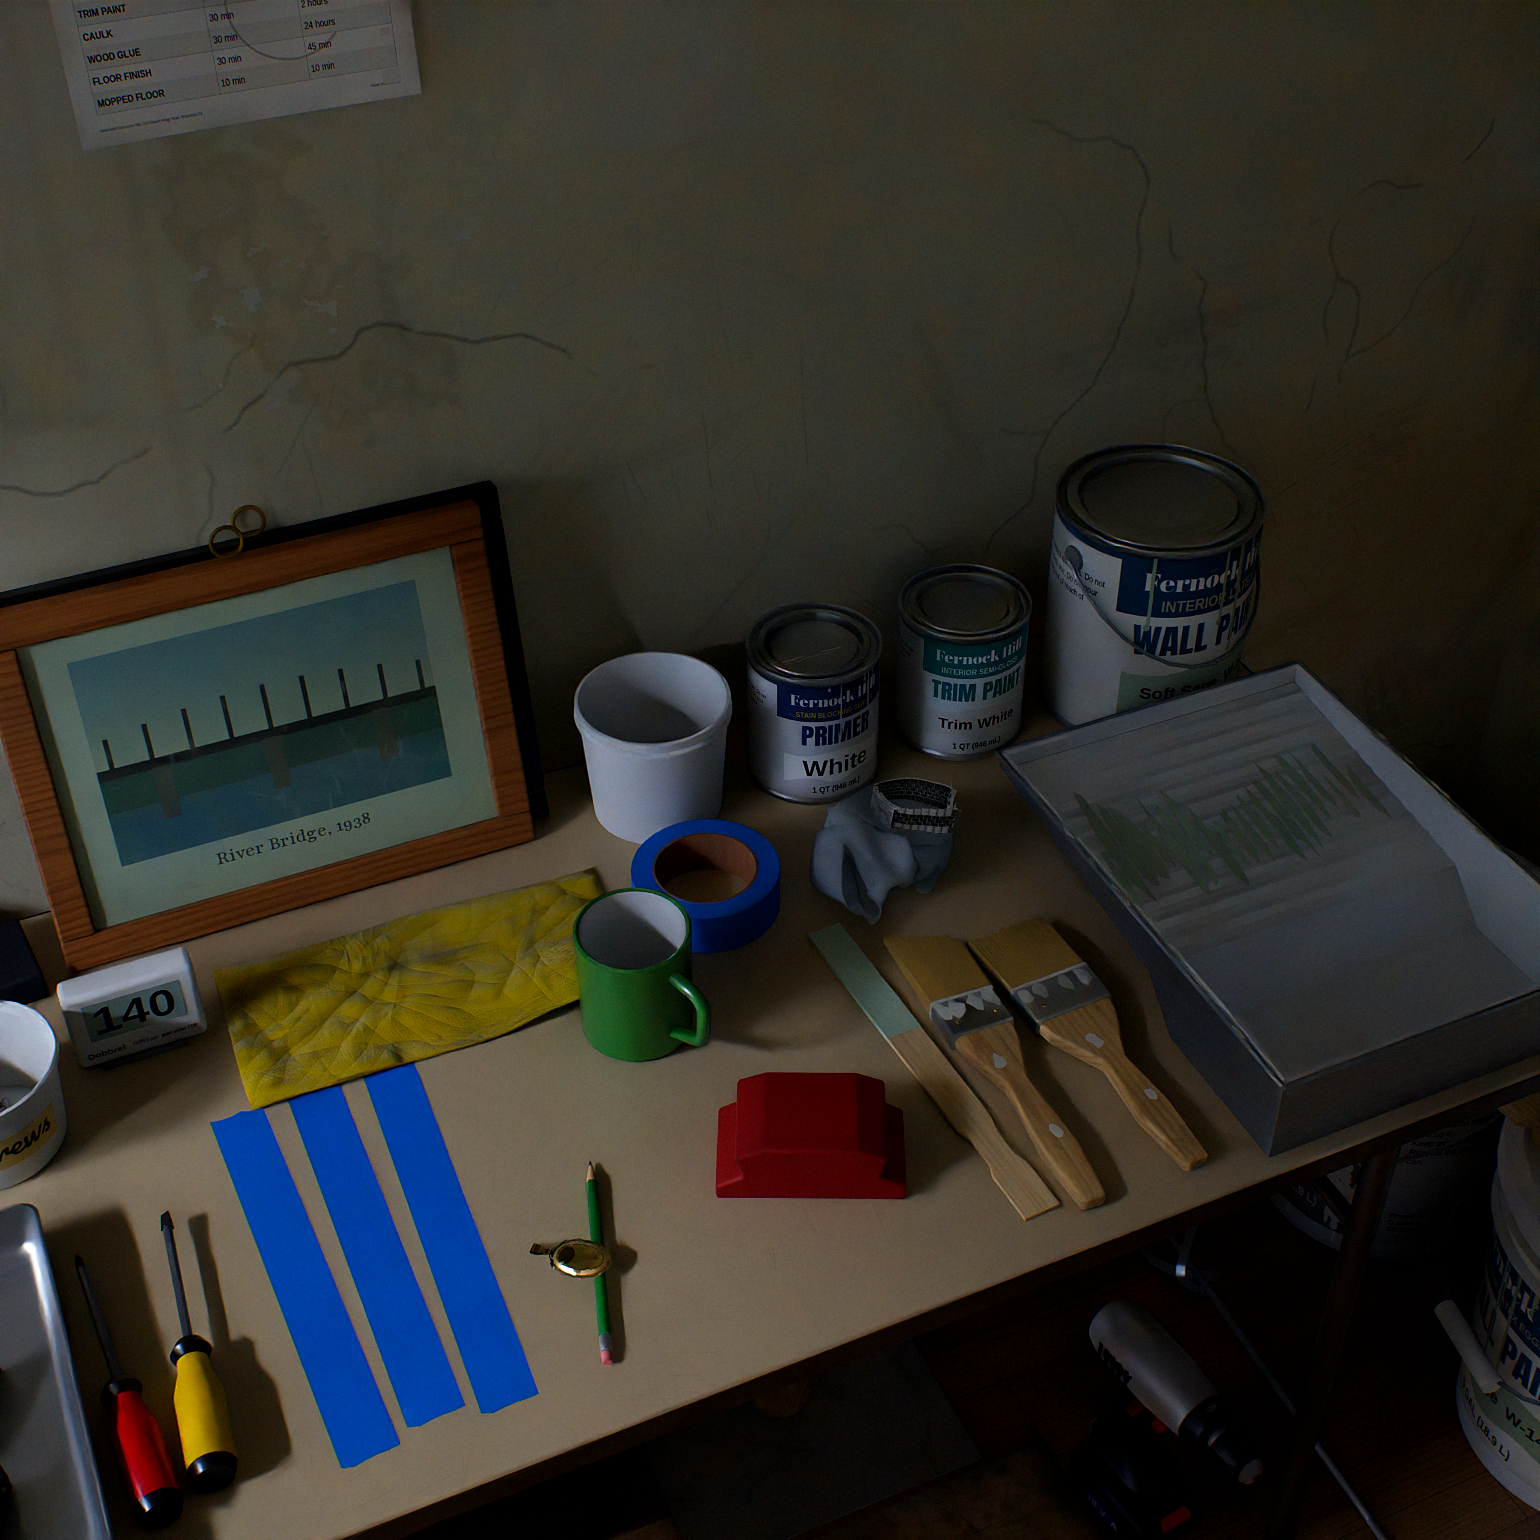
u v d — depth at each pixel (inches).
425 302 57.85
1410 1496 80.49
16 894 63.48
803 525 67.94
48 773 58.49
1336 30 65.42
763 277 61.91
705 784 64.76
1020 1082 57.21
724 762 68.74
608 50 55.85
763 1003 60.28
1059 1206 54.56
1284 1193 90.08
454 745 63.49
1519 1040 57.69
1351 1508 80.11
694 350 62.38
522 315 59.32
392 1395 50.25
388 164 55.13
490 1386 50.42
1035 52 61.36
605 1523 78.54
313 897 63.21
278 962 61.45
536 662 66.63
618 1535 79.31
